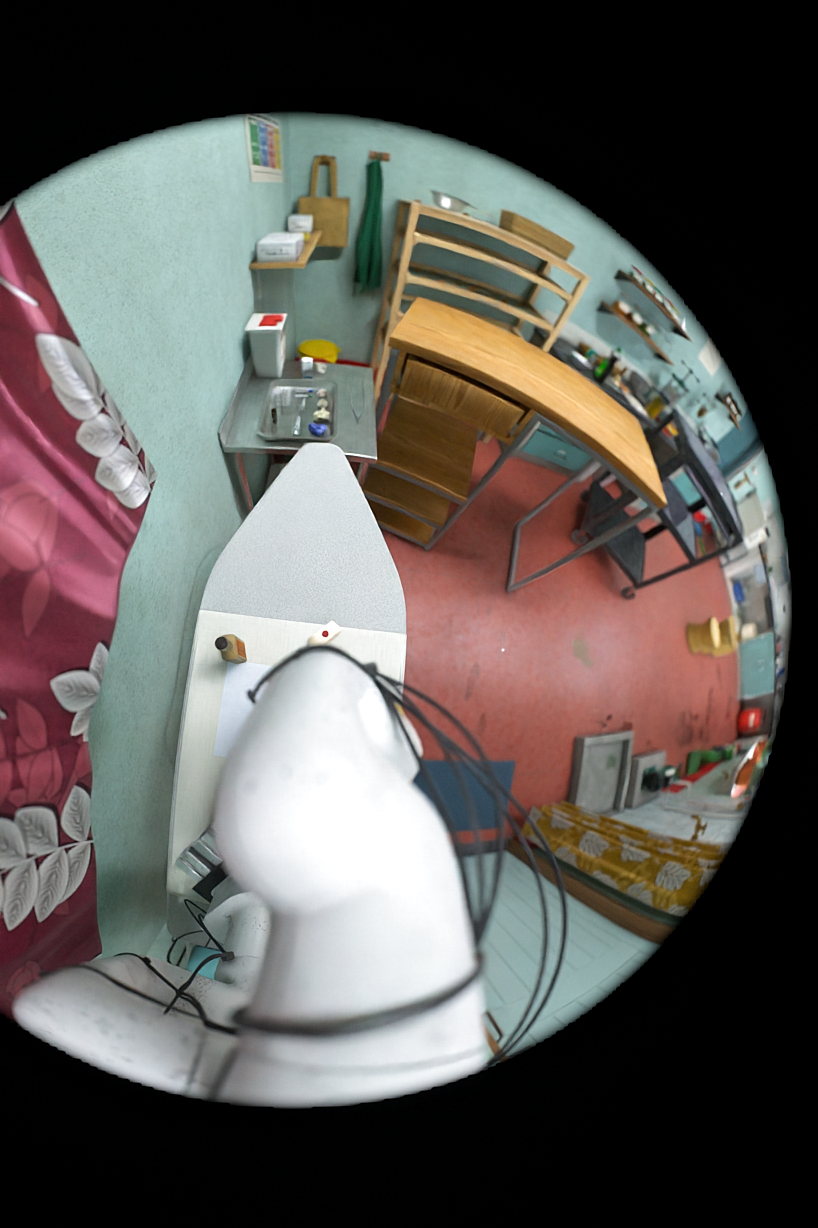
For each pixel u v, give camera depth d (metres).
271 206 0.477
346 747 0.099
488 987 0.289
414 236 0.590
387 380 0.722
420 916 0.057
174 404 0.438
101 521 0.200
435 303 0.671
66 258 0.117
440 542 1.487
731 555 1.194
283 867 0.070
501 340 0.611
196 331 0.424
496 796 0.105
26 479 0.121
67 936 0.119
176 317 0.347
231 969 0.169
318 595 0.514
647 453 0.503
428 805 0.106
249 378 0.785
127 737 0.437
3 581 0.119
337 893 0.068
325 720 0.111
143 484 0.250
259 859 0.072
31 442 0.115
